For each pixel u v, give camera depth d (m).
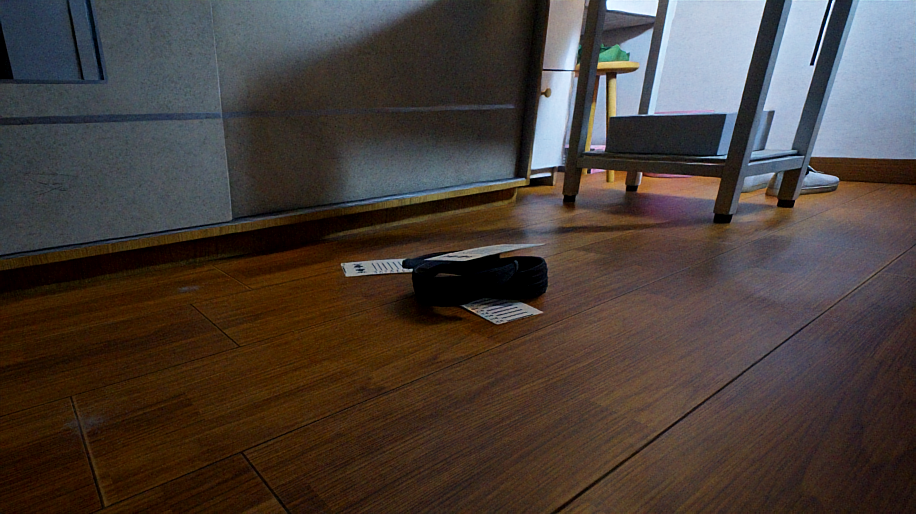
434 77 1.202
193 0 0.837
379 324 0.671
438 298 0.700
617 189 1.698
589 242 1.039
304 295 0.794
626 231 1.118
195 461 0.412
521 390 0.497
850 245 0.939
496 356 0.569
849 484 0.358
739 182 1.124
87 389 0.533
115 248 0.872
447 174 1.319
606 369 0.531
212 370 0.563
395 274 0.881
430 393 0.499
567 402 0.474
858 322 0.616
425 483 0.377
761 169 1.157
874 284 0.739
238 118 0.961
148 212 0.892
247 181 1.007
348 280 0.859
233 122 0.957
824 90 1.189
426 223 1.288
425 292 0.714
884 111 1.562
